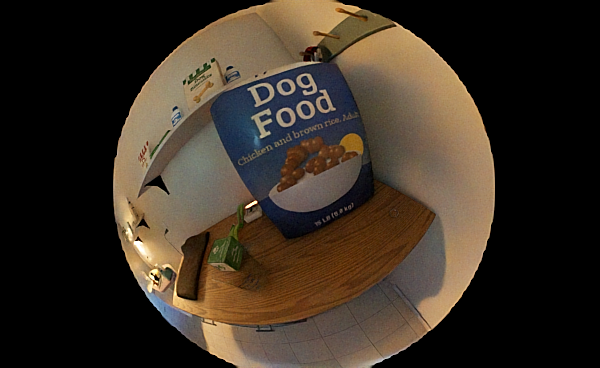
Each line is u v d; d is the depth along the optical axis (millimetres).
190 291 181
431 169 179
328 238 298
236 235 393
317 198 286
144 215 319
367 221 289
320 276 218
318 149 235
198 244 440
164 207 430
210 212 583
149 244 372
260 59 333
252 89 156
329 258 249
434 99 78
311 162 244
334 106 205
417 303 224
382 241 224
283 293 202
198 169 474
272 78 156
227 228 521
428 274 209
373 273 175
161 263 495
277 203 268
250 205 561
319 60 223
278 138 209
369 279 168
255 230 435
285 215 288
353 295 154
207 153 466
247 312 159
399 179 315
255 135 197
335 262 234
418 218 210
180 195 470
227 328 422
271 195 257
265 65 363
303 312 151
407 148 233
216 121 174
